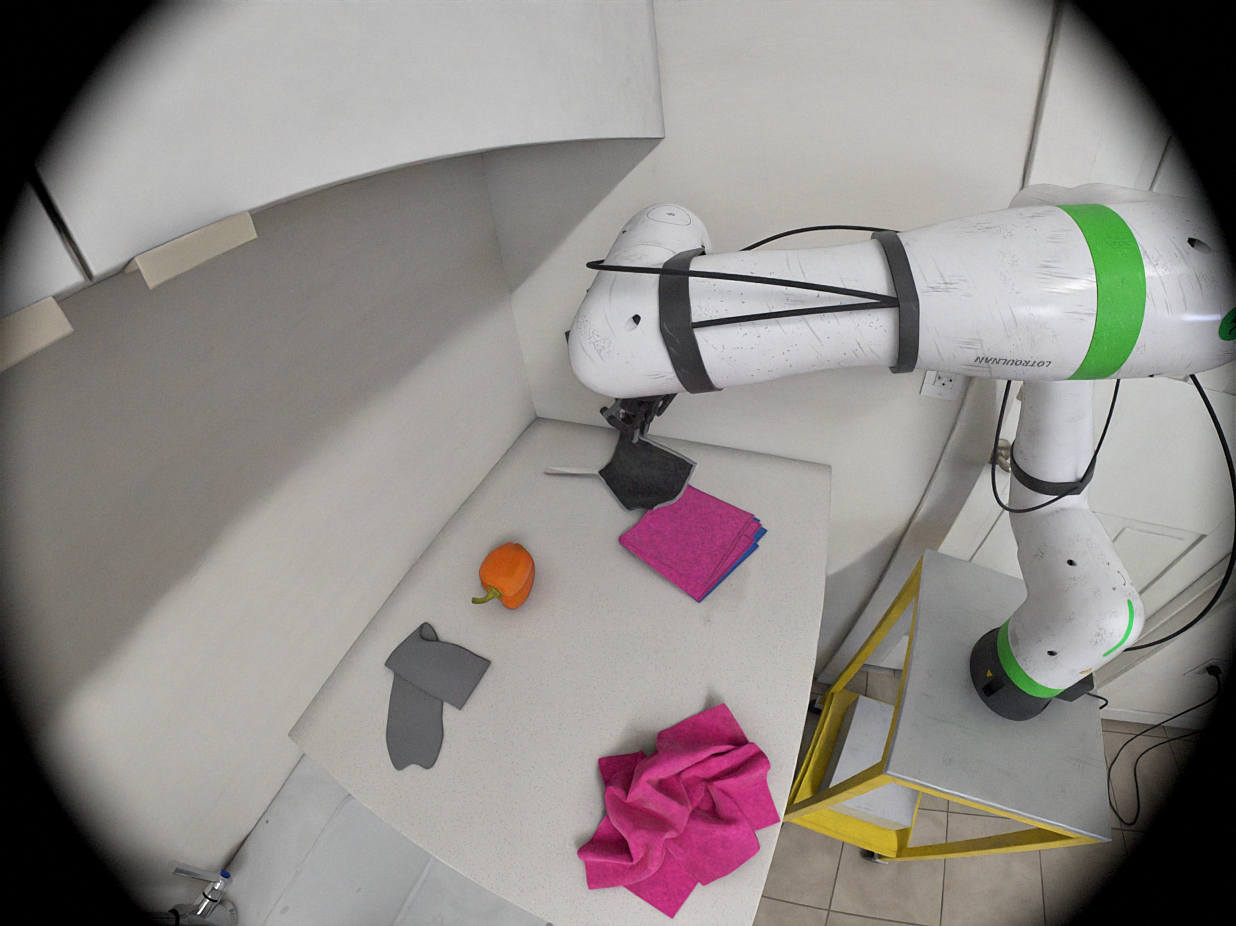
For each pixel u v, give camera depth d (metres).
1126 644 0.262
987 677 0.436
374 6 0.125
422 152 0.188
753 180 0.517
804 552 0.625
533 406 0.966
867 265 0.229
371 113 0.151
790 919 0.715
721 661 0.512
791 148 0.467
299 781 0.429
